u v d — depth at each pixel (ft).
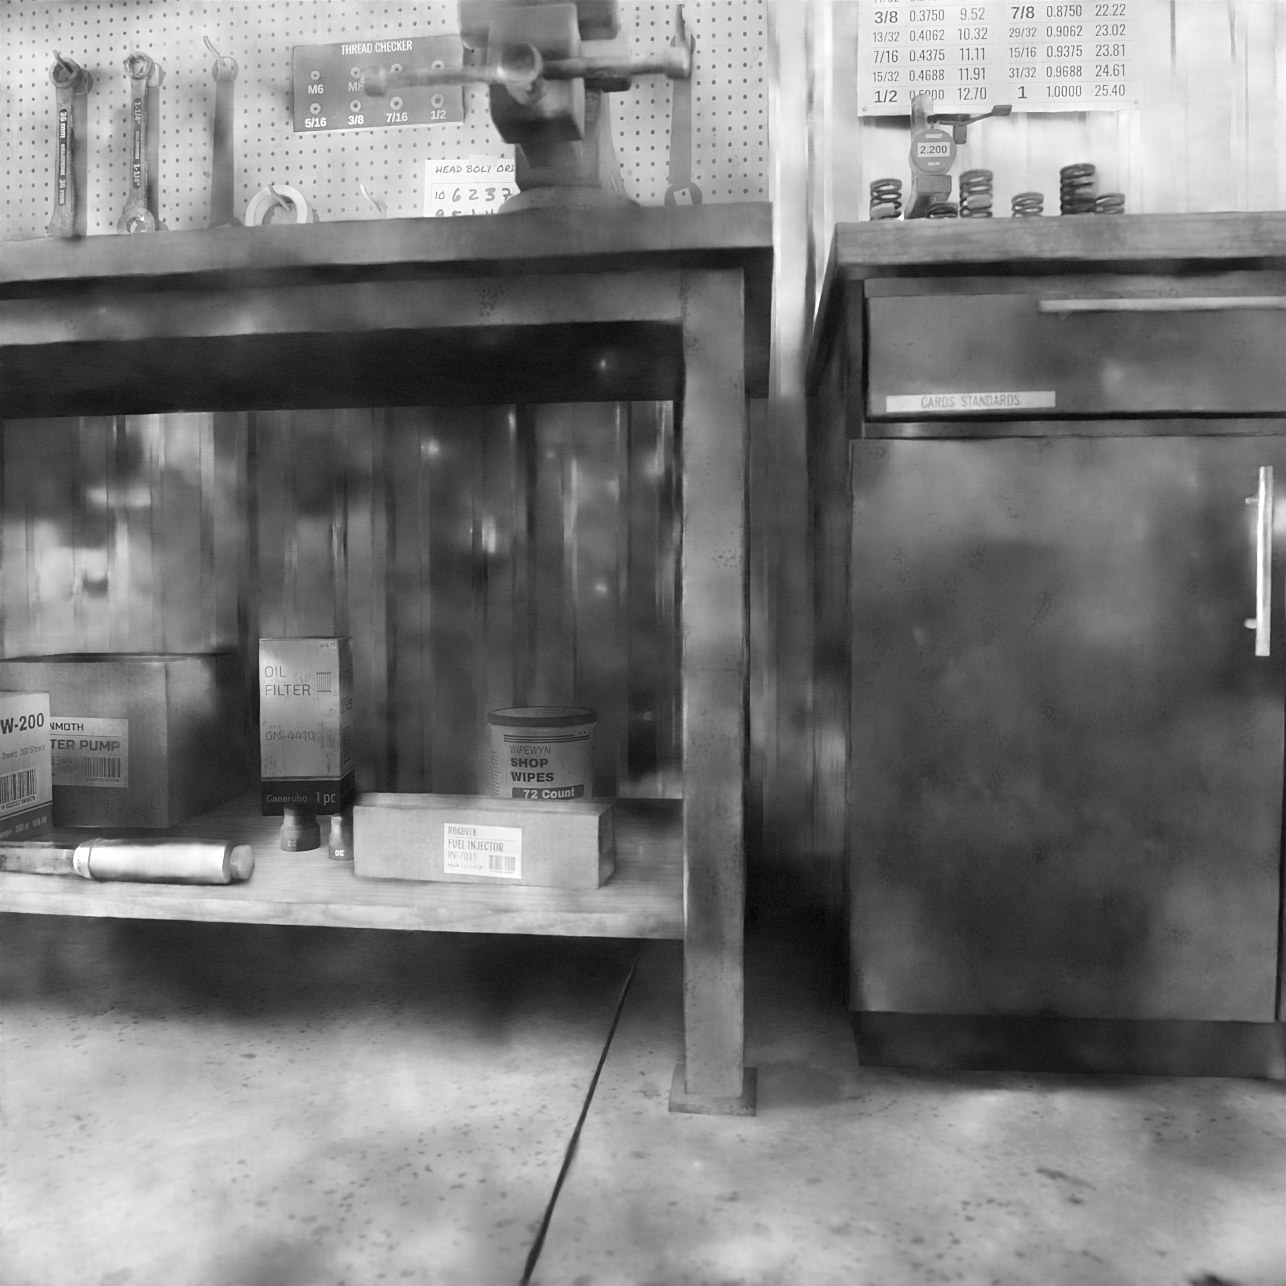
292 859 4.261
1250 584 3.300
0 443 6.189
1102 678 3.361
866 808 3.458
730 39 5.473
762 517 5.730
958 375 3.373
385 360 4.651
